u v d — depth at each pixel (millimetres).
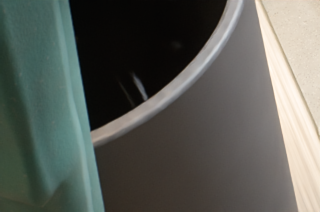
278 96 257
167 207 133
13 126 78
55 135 86
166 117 119
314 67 1377
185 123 124
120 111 218
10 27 70
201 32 187
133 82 211
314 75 1364
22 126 78
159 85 212
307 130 245
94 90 209
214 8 172
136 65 206
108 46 199
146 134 119
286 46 1423
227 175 142
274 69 266
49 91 82
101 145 115
